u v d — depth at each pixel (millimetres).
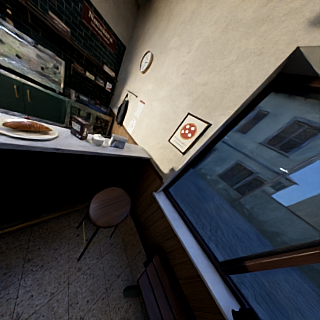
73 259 783
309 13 429
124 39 1680
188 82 843
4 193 558
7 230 617
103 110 2113
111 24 1489
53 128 519
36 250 716
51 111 1426
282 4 486
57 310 598
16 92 1116
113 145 758
